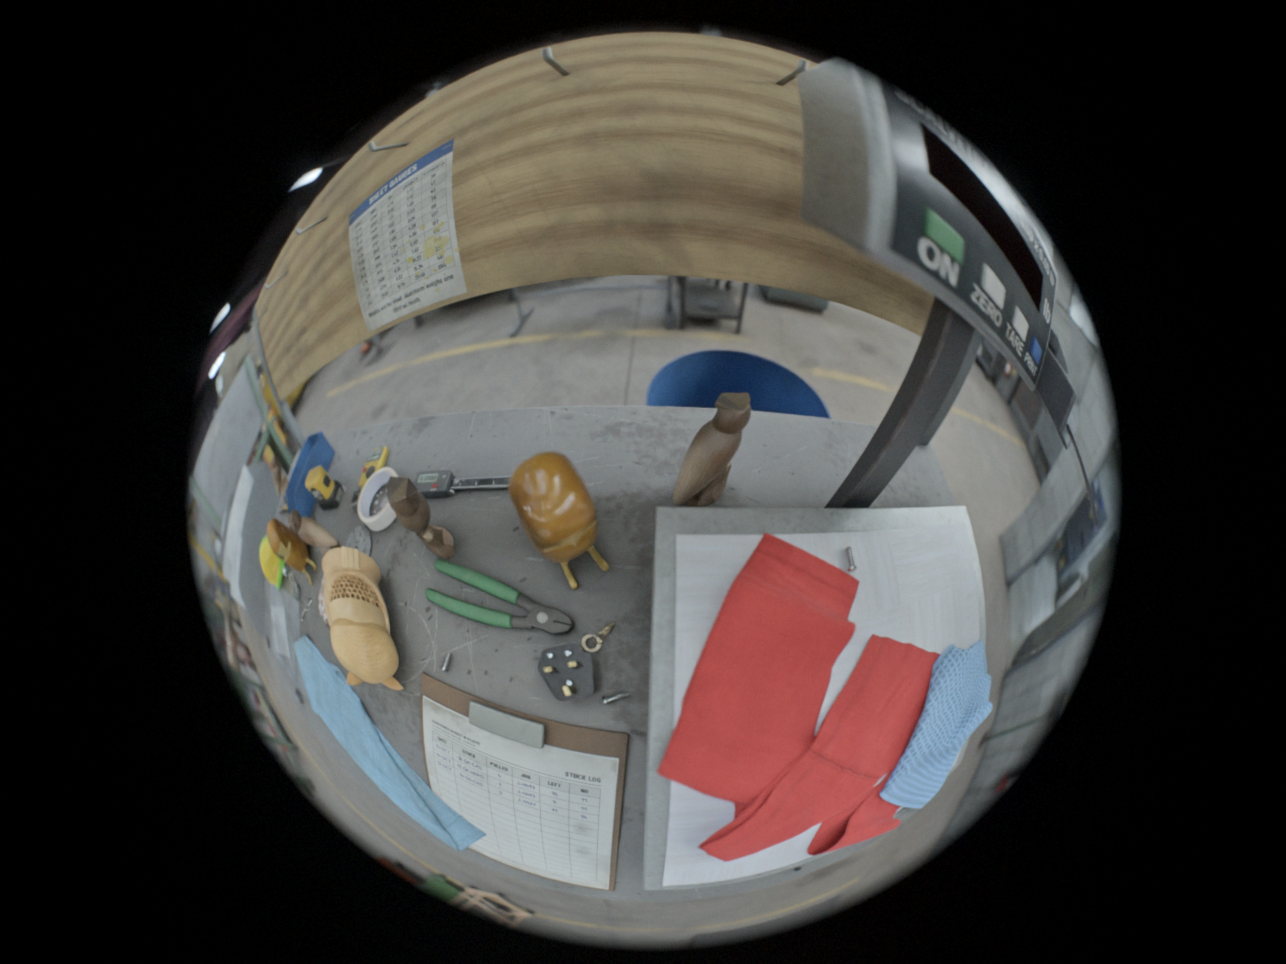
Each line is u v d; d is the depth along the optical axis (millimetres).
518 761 195
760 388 996
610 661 273
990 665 660
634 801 182
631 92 67
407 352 2307
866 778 112
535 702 243
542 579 316
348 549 232
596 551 325
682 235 237
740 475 390
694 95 69
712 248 247
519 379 1878
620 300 2490
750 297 2626
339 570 208
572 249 248
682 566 248
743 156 146
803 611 200
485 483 371
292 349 196
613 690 256
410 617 275
